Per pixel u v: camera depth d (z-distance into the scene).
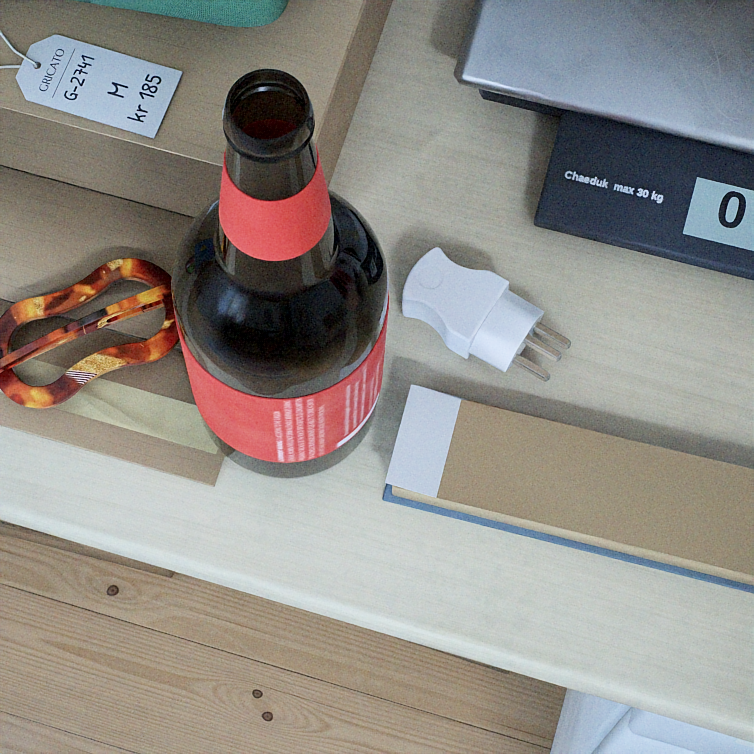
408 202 0.810
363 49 0.815
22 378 0.779
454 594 0.743
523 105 0.812
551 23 0.798
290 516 0.756
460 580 0.745
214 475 0.761
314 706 1.600
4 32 0.768
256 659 1.616
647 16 0.798
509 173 0.815
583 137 0.790
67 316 0.789
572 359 0.781
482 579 0.745
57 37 0.765
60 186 0.813
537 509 0.735
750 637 0.734
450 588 0.744
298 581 0.746
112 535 0.754
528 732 1.588
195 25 0.768
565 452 0.744
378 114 0.827
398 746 1.586
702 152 0.785
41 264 0.799
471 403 0.753
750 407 0.771
